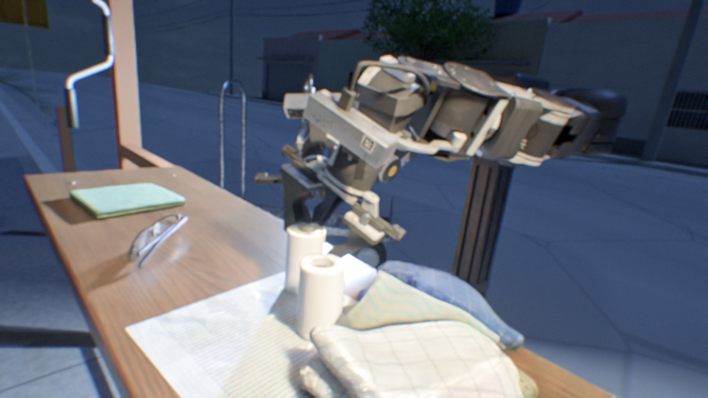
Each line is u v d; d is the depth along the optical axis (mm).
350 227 410
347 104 336
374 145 325
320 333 304
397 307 336
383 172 759
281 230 641
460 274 842
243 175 2910
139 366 315
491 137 443
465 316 349
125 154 1399
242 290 444
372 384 252
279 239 603
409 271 430
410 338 310
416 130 430
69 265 463
